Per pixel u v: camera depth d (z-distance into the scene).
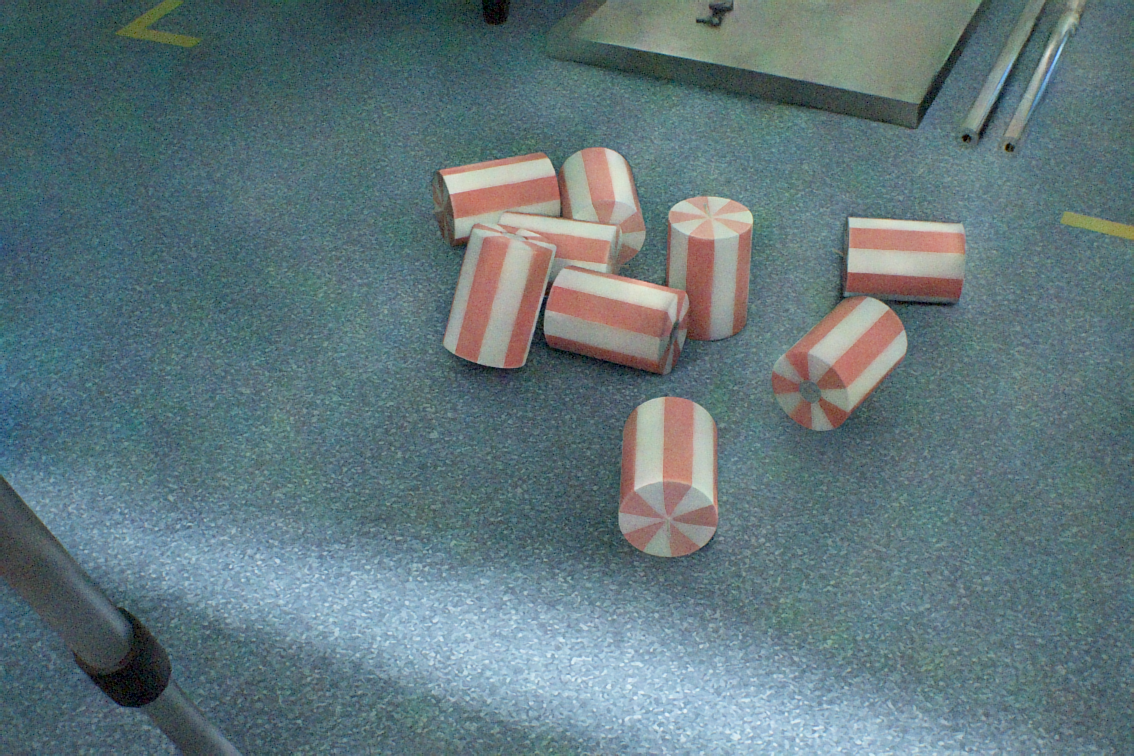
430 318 1.509
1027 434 1.373
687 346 1.473
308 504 1.306
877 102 1.799
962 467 1.340
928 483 1.324
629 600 1.221
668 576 1.241
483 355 1.408
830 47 1.952
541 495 1.315
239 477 1.332
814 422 1.373
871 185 1.699
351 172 1.721
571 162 1.606
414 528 1.284
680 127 1.796
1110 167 1.735
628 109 1.829
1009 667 1.163
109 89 1.883
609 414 1.396
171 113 1.832
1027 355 1.462
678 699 1.143
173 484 1.325
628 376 1.438
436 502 1.308
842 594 1.224
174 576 1.241
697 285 1.448
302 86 1.880
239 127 1.803
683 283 1.454
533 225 1.499
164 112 1.834
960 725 1.120
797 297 1.535
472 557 1.258
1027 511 1.296
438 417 1.394
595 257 1.480
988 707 1.133
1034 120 1.787
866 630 1.194
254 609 1.213
